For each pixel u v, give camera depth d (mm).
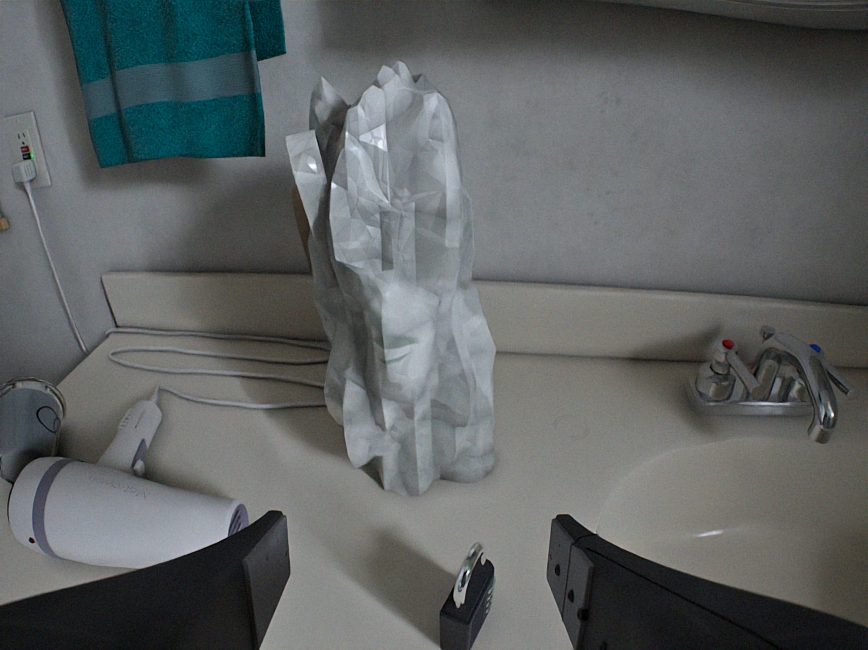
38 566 334
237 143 447
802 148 431
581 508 398
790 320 513
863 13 286
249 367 595
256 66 397
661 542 489
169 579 70
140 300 655
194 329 665
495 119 485
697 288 539
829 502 446
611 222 520
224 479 438
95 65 419
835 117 405
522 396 532
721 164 462
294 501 416
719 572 457
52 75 515
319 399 539
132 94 423
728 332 537
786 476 460
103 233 633
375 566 359
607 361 580
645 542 485
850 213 451
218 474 443
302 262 607
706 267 524
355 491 426
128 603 60
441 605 328
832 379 403
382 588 342
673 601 65
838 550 437
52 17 475
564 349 586
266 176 555
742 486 476
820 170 437
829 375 408
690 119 446
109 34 393
